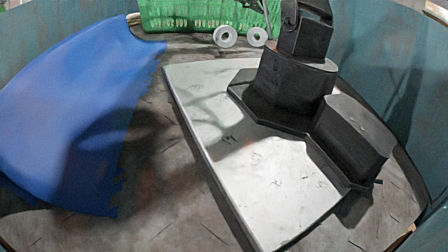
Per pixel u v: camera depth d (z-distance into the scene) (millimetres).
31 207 99
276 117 226
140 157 187
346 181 159
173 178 173
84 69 253
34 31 318
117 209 136
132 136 209
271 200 147
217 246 126
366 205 155
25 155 107
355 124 159
